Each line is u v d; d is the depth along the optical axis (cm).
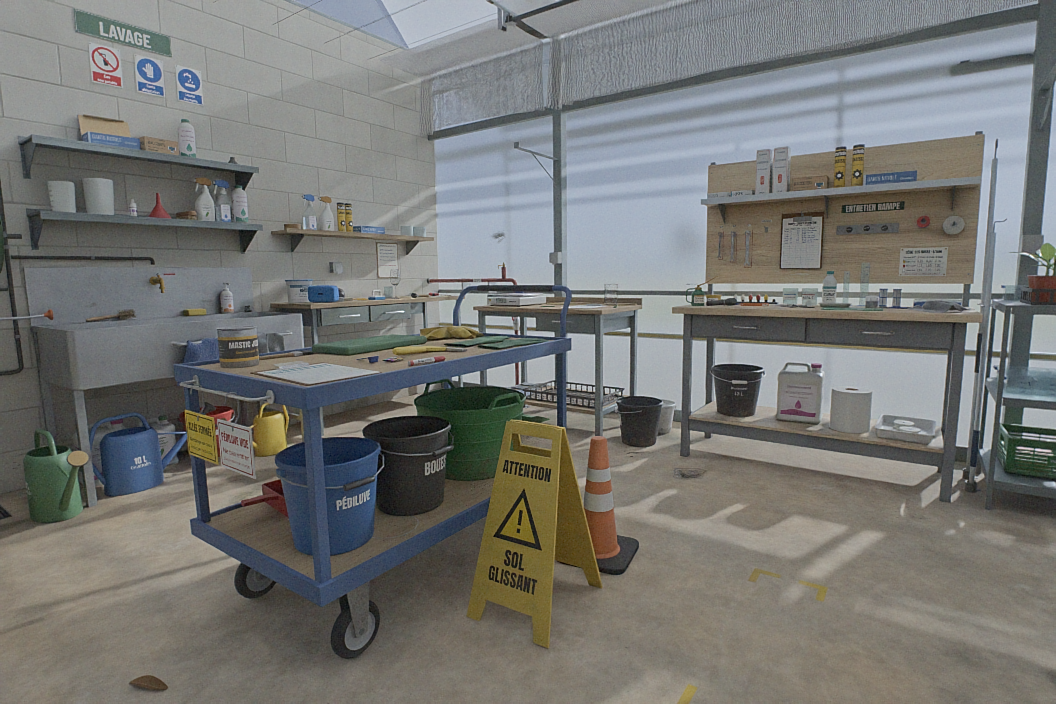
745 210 339.0
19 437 282.1
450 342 226.3
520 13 360.2
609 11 361.2
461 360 172.7
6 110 269.4
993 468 242.9
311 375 150.7
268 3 373.8
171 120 330.8
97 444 286.7
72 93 290.5
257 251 380.2
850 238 308.6
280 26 382.0
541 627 160.9
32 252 281.8
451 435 192.5
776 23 318.4
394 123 469.6
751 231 338.4
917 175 287.5
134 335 270.8
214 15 346.1
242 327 173.6
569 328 360.3
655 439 349.2
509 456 175.9
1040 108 266.3
